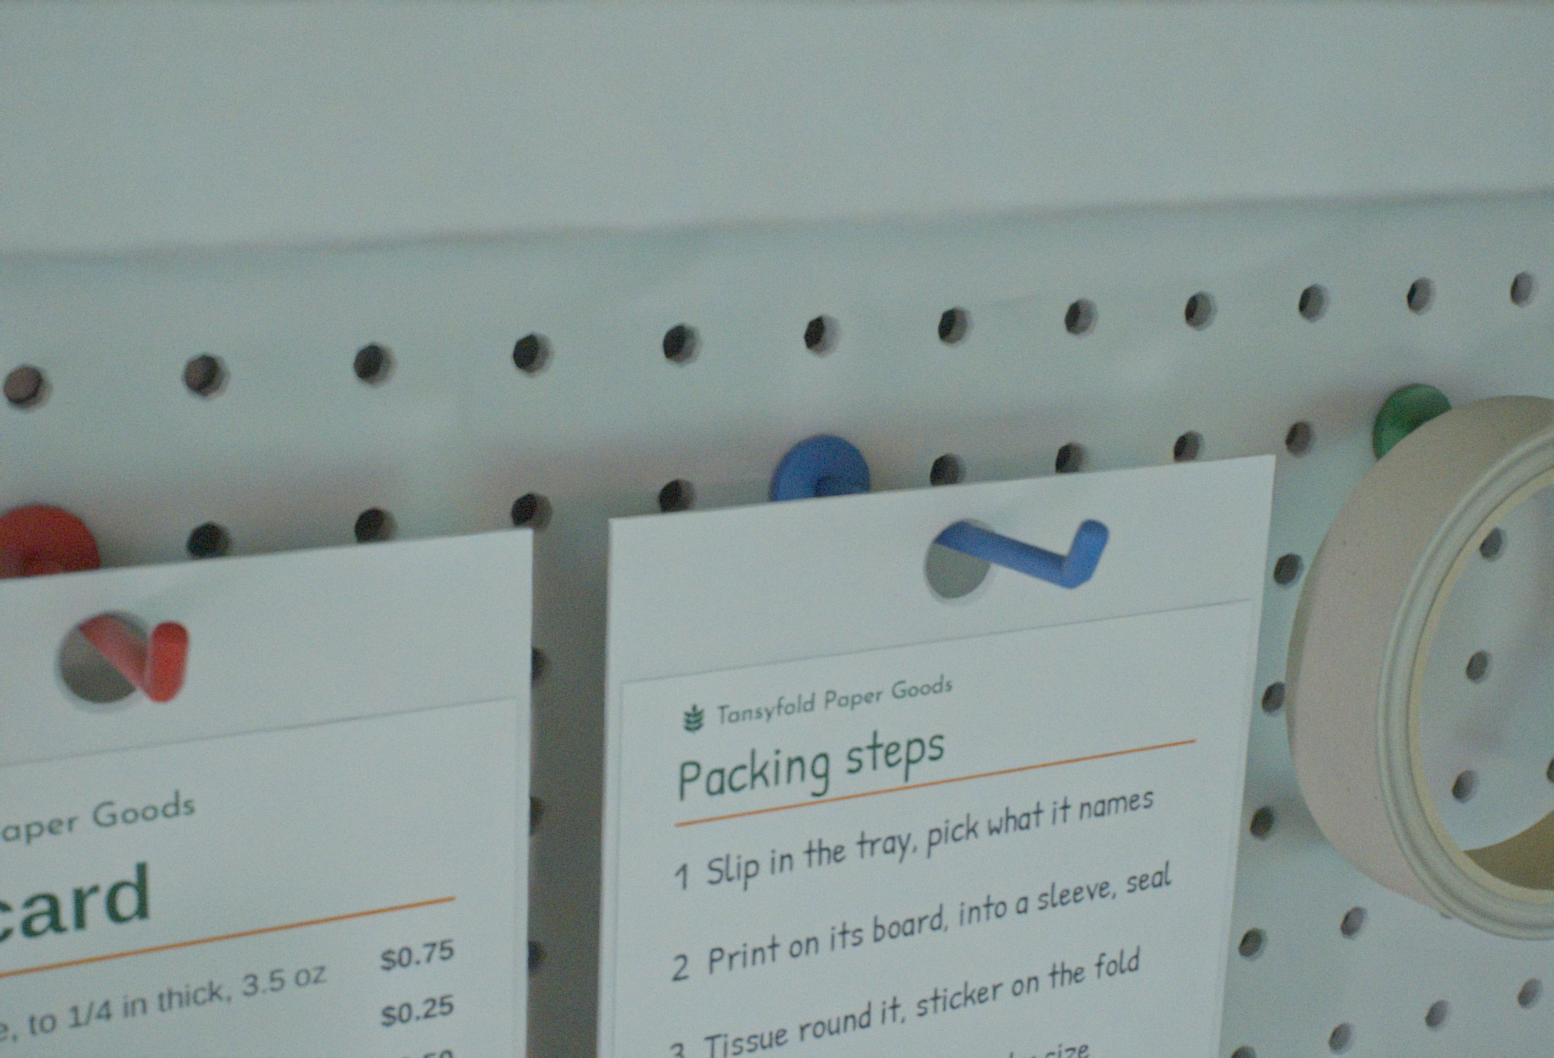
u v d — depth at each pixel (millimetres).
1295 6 219
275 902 331
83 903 319
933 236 407
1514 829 506
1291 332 446
